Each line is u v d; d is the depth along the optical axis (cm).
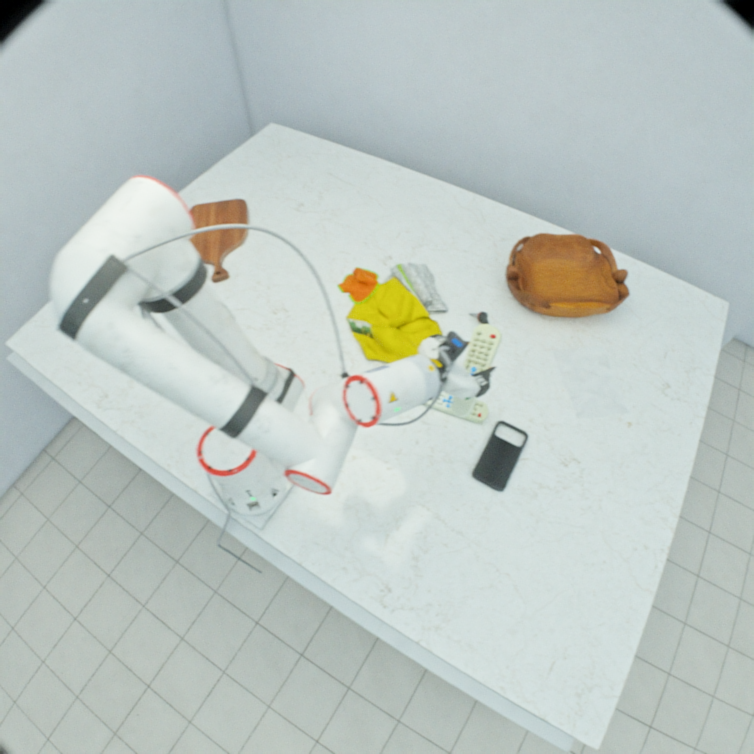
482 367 83.3
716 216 133.3
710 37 97.3
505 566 94.6
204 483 103.4
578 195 155.6
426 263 137.8
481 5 123.3
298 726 143.0
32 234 146.4
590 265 133.5
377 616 89.8
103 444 193.3
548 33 120.2
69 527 174.9
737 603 159.9
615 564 94.4
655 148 128.9
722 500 180.7
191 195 154.8
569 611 89.9
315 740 140.9
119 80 146.0
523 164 157.9
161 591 163.9
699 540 172.7
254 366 83.0
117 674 149.0
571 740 78.4
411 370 67.5
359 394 64.3
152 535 174.2
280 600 163.2
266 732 141.8
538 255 134.8
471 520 99.4
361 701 147.1
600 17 109.5
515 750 139.0
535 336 124.2
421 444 108.3
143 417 111.7
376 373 64.3
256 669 151.6
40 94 124.7
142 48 146.6
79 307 51.8
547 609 90.2
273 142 170.6
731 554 169.4
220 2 162.6
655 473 104.5
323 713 145.1
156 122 168.3
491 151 160.7
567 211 162.8
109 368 119.0
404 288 124.8
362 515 99.9
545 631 88.1
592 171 146.0
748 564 167.2
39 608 158.8
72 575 165.6
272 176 159.5
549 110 138.1
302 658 153.7
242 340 79.1
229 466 81.7
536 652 86.2
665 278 135.9
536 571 94.0
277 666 152.3
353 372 118.4
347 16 146.7
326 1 145.6
